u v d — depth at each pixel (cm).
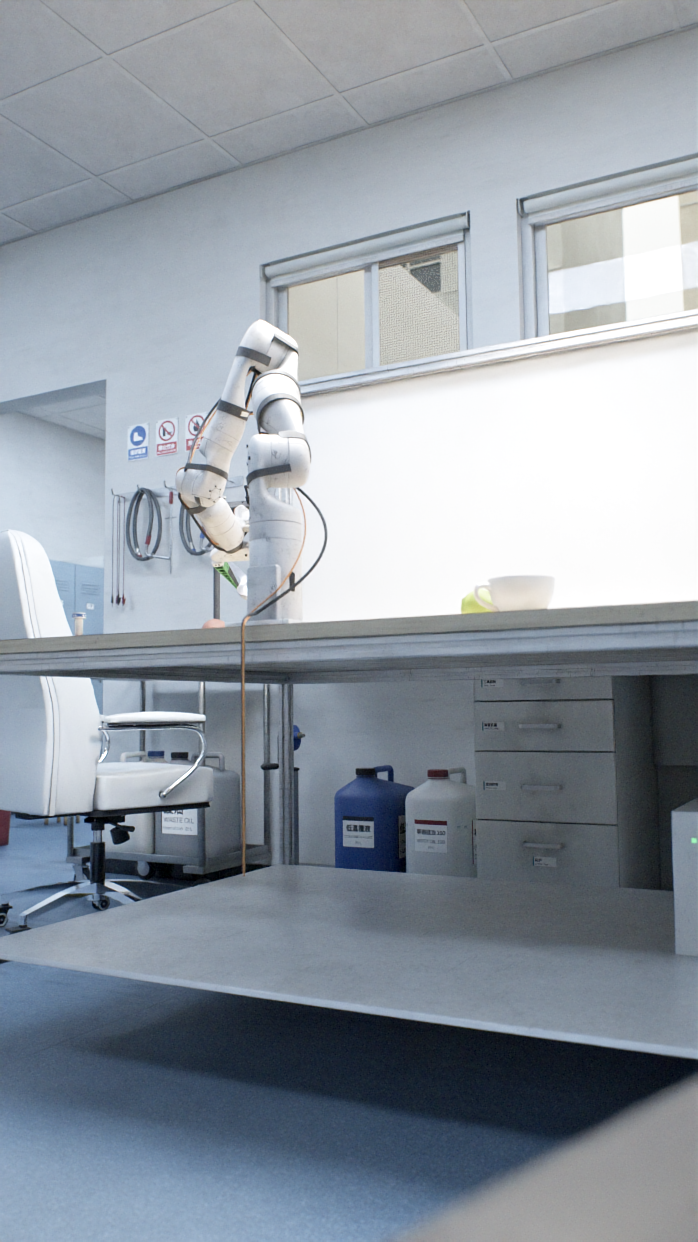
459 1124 168.0
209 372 429.7
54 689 292.6
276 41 347.0
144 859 371.8
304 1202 141.6
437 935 207.8
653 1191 28.2
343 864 337.7
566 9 331.9
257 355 203.6
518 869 292.7
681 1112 33.7
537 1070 192.8
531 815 292.0
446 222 380.5
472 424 292.8
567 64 360.2
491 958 188.0
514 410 287.1
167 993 248.9
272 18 335.2
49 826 618.6
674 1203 27.4
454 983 171.1
